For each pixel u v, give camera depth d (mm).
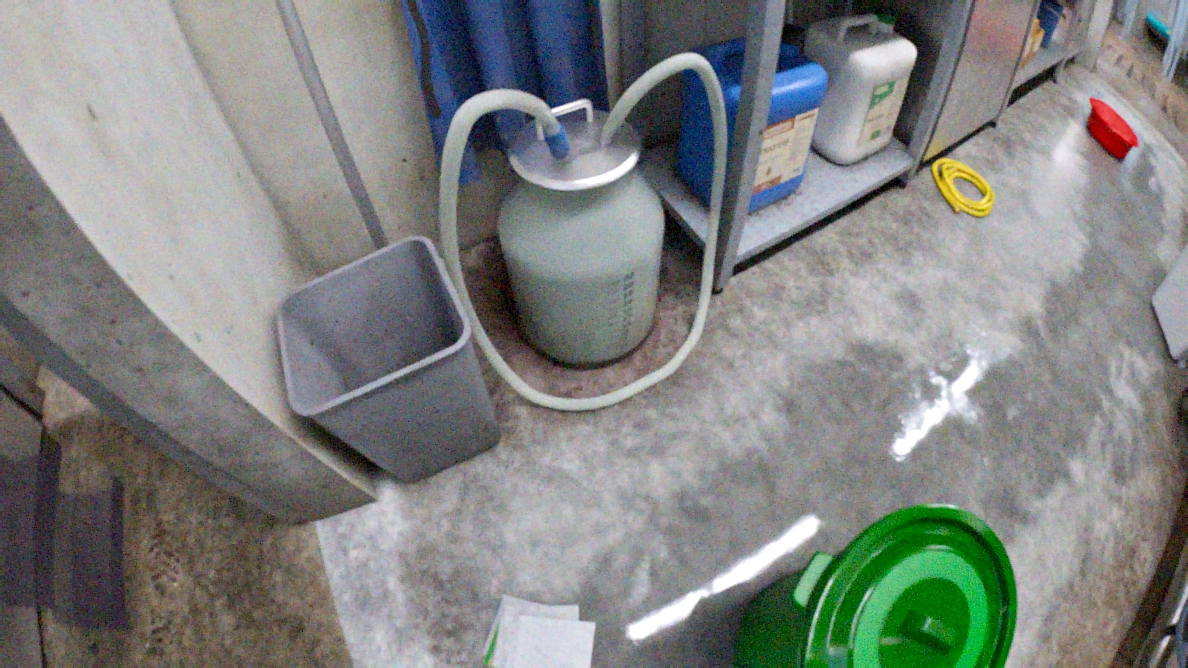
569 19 939
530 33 915
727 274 1034
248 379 573
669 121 1275
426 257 793
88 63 368
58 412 1087
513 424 962
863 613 334
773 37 630
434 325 914
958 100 1036
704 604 671
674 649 628
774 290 1072
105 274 357
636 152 754
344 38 824
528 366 1047
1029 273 923
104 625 595
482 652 668
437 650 676
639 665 620
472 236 1282
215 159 713
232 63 759
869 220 1160
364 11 805
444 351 627
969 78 988
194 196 593
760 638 496
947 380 821
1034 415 684
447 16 846
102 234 351
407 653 674
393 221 1151
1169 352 530
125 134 434
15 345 1125
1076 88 1515
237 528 851
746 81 707
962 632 268
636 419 930
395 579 773
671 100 1228
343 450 822
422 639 692
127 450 991
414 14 762
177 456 573
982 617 269
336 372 850
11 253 290
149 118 503
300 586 766
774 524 738
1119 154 1089
